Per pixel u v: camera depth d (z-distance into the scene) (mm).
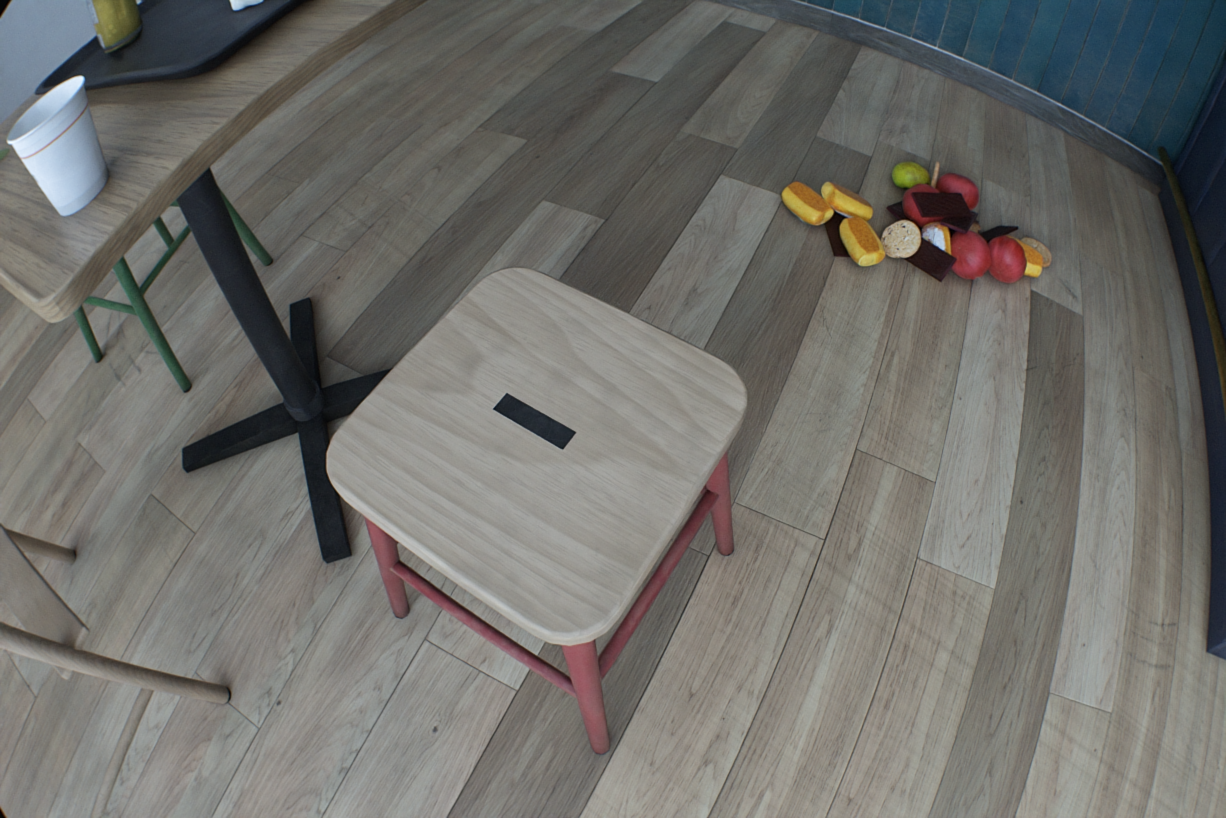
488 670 917
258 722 832
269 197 1488
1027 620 968
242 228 1233
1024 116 1910
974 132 1787
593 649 606
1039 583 1005
